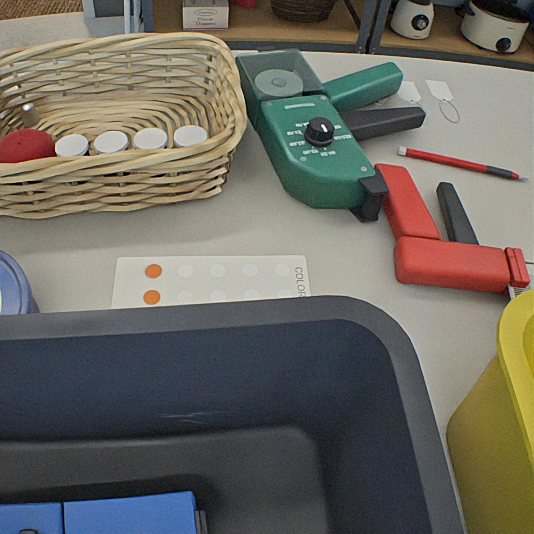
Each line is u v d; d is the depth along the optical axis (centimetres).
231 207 42.4
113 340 21.1
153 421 28.6
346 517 25.6
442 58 183.1
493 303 38.7
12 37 189.4
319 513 28.4
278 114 43.7
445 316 37.6
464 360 35.5
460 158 48.7
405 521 19.0
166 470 29.3
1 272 32.5
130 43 45.5
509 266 38.3
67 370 22.8
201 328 21.3
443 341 36.4
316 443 30.6
